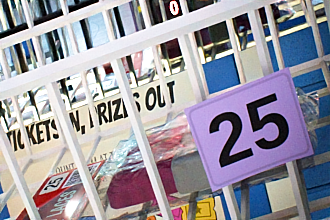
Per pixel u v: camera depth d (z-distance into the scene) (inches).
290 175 12.62
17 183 13.01
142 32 11.79
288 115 11.99
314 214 79.13
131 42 11.80
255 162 12.35
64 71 12.05
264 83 11.80
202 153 12.34
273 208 79.33
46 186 19.63
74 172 19.81
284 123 12.05
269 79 11.77
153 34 11.72
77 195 18.20
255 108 11.98
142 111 81.39
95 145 21.81
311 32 75.80
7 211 87.37
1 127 12.63
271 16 21.19
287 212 14.34
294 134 12.11
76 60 12.00
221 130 12.15
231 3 11.48
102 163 19.63
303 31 75.96
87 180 12.88
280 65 21.37
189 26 11.62
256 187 80.10
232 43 21.48
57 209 17.85
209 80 79.15
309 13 21.00
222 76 78.76
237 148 12.27
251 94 11.89
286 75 11.73
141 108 81.35
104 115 82.48
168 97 22.05
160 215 83.12
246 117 12.04
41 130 84.49
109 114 82.32
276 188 78.85
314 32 21.07
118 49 11.83
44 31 22.28
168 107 22.09
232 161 12.37
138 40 11.77
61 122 12.48
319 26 75.52
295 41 76.32
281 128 12.08
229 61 78.30
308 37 75.96
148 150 12.61
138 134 12.47
